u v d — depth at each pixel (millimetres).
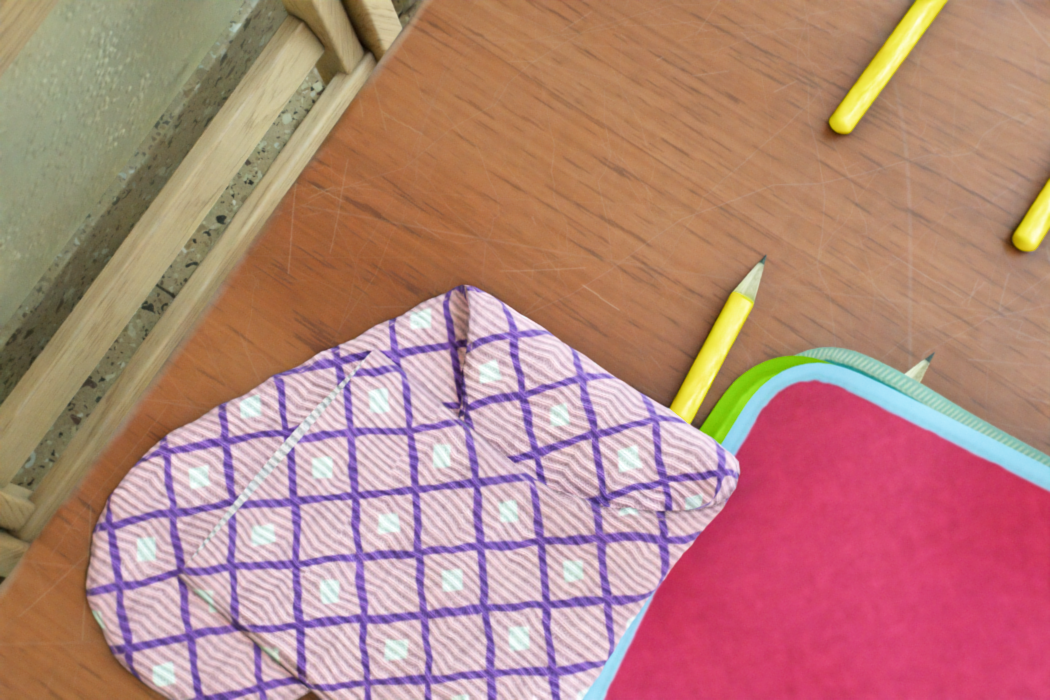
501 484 424
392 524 426
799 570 420
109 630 425
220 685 422
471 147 450
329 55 1063
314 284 443
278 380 435
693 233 447
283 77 1030
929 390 418
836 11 457
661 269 445
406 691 418
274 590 423
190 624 425
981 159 451
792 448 422
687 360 441
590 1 457
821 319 443
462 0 457
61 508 434
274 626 422
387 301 443
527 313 443
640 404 427
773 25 457
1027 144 451
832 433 418
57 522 433
